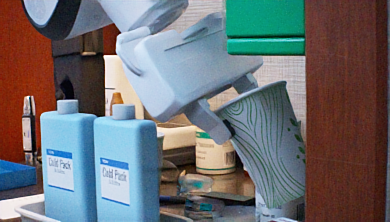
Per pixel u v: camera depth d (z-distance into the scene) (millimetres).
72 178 840
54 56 1225
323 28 448
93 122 837
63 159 850
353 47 432
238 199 976
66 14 719
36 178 1206
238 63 718
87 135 831
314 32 454
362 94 431
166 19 720
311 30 455
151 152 759
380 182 429
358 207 440
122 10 674
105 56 1494
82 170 830
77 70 1112
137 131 746
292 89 1220
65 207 857
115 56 1355
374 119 426
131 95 1393
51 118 861
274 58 1244
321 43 450
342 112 443
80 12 724
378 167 428
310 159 465
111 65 1359
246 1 518
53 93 1436
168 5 675
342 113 443
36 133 1411
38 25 743
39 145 1418
